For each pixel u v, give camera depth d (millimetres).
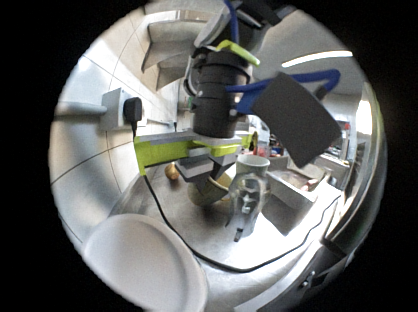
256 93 63
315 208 153
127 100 99
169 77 350
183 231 139
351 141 751
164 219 150
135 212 142
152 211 170
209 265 81
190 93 141
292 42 393
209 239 129
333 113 1159
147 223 52
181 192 256
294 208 174
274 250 93
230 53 57
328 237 51
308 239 85
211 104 82
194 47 72
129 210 122
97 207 53
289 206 188
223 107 83
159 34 92
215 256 97
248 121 731
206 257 91
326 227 83
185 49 180
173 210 187
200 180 128
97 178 69
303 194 140
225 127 99
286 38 374
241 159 245
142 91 217
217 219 175
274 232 130
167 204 202
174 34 116
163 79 343
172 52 171
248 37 50
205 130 99
